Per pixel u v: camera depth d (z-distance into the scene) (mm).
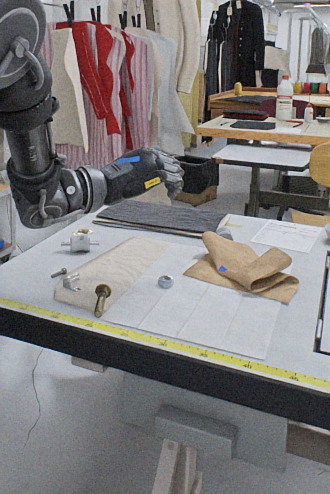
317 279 787
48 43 2235
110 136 2112
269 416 565
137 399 631
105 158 2118
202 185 3802
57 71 2198
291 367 563
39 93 487
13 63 419
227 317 666
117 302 701
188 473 1114
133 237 951
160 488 1005
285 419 558
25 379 1757
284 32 18905
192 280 773
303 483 1349
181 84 2822
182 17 2775
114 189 694
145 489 1322
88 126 2176
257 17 4897
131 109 2303
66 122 2194
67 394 1684
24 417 1575
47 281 765
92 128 2163
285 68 6706
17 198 648
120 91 2298
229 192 4198
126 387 636
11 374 1783
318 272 813
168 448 1043
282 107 2723
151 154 737
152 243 922
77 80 2044
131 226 1002
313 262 852
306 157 2120
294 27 18745
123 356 612
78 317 662
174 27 2815
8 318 678
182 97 5896
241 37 5014
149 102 2567
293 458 1432
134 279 774
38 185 602
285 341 615
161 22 2836
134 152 747
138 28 2603
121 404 1640
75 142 2186
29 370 1807
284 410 538
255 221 1058
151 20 2939
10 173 611
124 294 725
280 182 4026
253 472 1382
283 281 770
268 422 566
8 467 1384
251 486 1337
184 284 759
